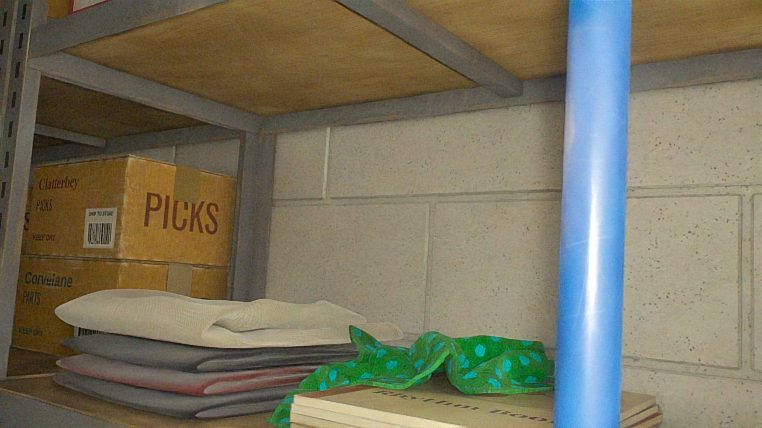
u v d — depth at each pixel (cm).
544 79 89.2
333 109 110.5
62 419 69.4
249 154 118.0
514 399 61.2
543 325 86.0
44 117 130.9
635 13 67.3
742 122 75.2
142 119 127.6
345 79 94.9
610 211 25.7
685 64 78.9
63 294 108.7
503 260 90.3
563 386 25.6
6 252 84.3
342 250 106.8
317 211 110.9
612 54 26.3
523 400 60.9
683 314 76.5
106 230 103.7
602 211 25.6
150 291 87.1
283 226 115.0
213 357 68.5
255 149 119.2
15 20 86.8
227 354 70.2
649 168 80.6
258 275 116.5
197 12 73.7
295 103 109.5
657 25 69.9
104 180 105.7
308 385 72.8
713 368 74.4
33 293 114.2
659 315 78.0
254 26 76.8
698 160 77.5
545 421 51.6
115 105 117.9
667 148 79.6
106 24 73.5
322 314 79.4
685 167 78.2
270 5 70.6
